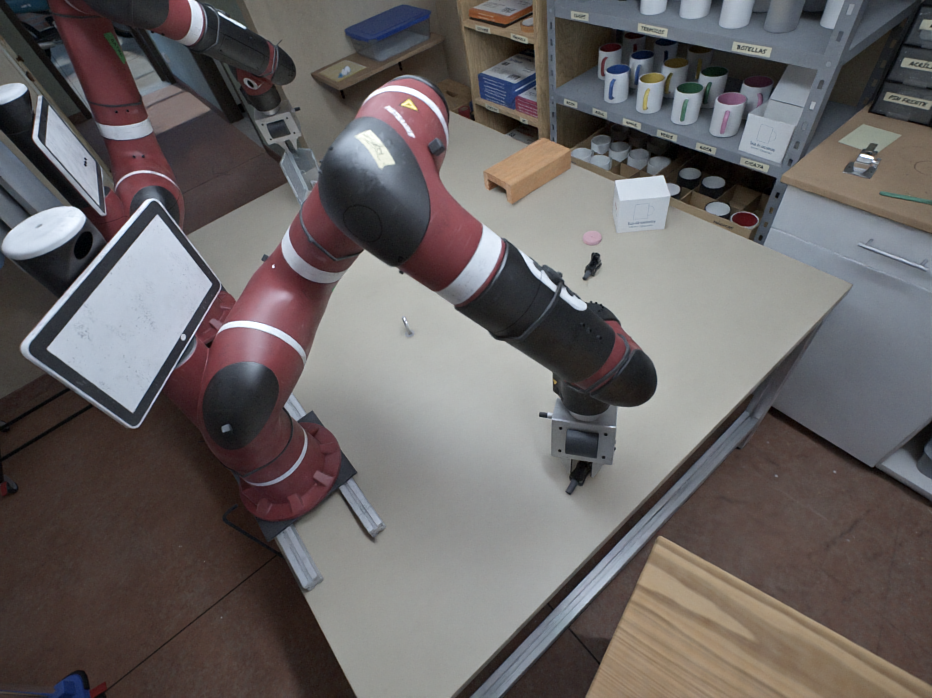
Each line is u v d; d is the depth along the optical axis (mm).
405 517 912
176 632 1592
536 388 1047
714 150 1412
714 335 1060
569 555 824
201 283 698
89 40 977
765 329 1049
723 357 1022
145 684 1509
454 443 994
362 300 1314
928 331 1144
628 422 962
